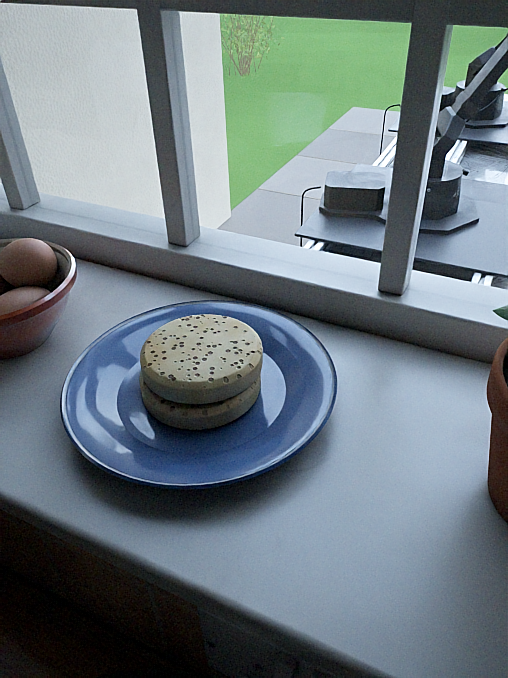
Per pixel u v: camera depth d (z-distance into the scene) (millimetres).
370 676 271
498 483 323
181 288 545
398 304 458
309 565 314
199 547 325
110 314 513
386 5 352
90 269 578
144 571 320
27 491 359
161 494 355
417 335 466
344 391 425
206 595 304
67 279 446
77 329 496
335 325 491
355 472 364
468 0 332
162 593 380
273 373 432
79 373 419
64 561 433
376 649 278
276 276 497
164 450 373
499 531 328
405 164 402
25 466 375
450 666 271
